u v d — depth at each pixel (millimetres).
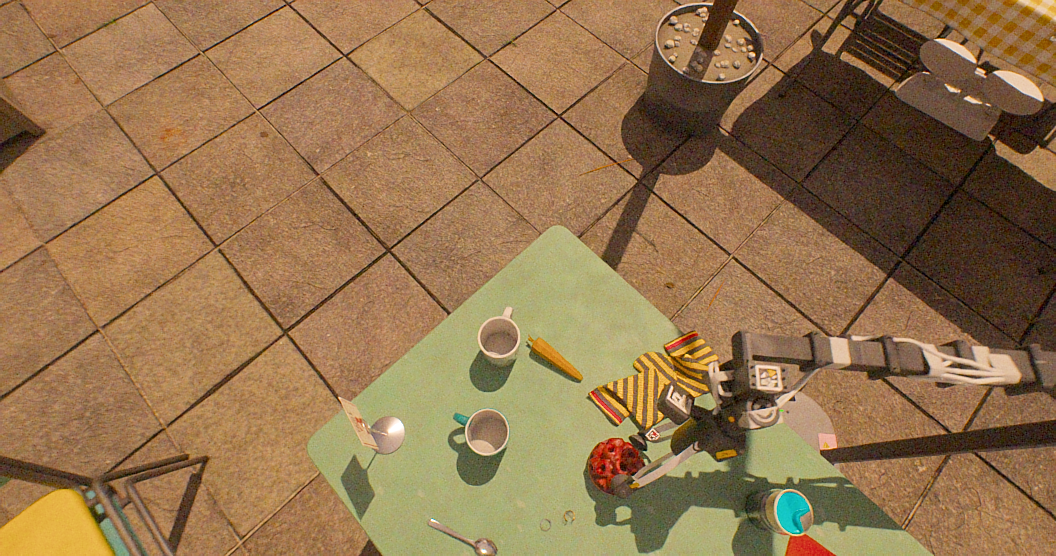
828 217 1992
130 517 1536
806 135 2153
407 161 2073
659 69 1935
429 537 878
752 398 639
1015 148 2140
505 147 2108
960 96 2071
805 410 1533
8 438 1622
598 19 2417
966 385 636
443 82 2245
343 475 916
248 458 1607
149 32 2345
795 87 2260
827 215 1995
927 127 2179
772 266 1903
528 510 897
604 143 2123
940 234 1967
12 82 2215
